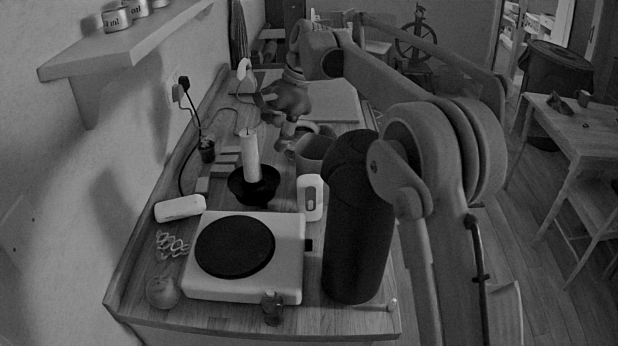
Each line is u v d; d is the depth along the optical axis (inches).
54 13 16.99
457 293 9.27
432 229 10.54
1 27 12.64
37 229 16.57
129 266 27.17
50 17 16.69
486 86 10.86
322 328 23.36
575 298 54.13
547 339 48.77
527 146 100.29
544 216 74.82
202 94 49.83
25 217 15.57
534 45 87.47
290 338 23.46
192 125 43.81
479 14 124.80
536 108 63.60
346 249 20.44
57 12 17.27
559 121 57.63
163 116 36.45
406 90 13.99
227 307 25.06
